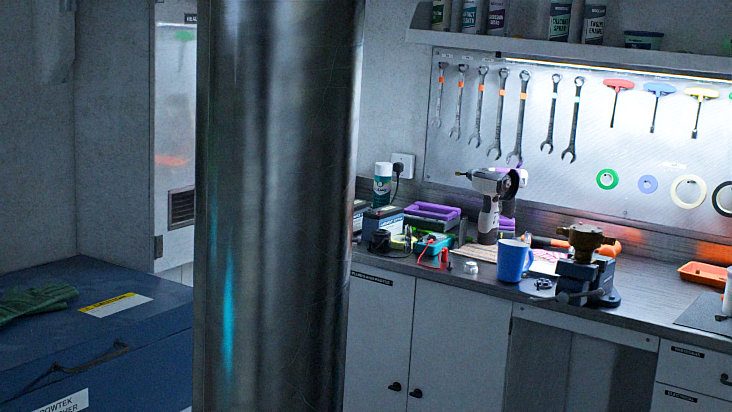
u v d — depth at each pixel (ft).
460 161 10.927
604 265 8.149
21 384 5.832
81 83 7.914
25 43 7.503
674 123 9.533
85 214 8.175
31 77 7.608
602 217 10.181
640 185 9.674
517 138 10.332
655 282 9.108
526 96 10.226
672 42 9.466
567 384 10.697
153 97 7.500
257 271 0.856
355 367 9.977
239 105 0.826
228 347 0.883
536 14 10.186
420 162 11.292
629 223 10.031
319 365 0.904
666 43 9.500
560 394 10.579
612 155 9.938
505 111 10.513
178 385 7.100
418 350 9.504
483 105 10.703
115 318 6.632
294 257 0.859
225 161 0.842
